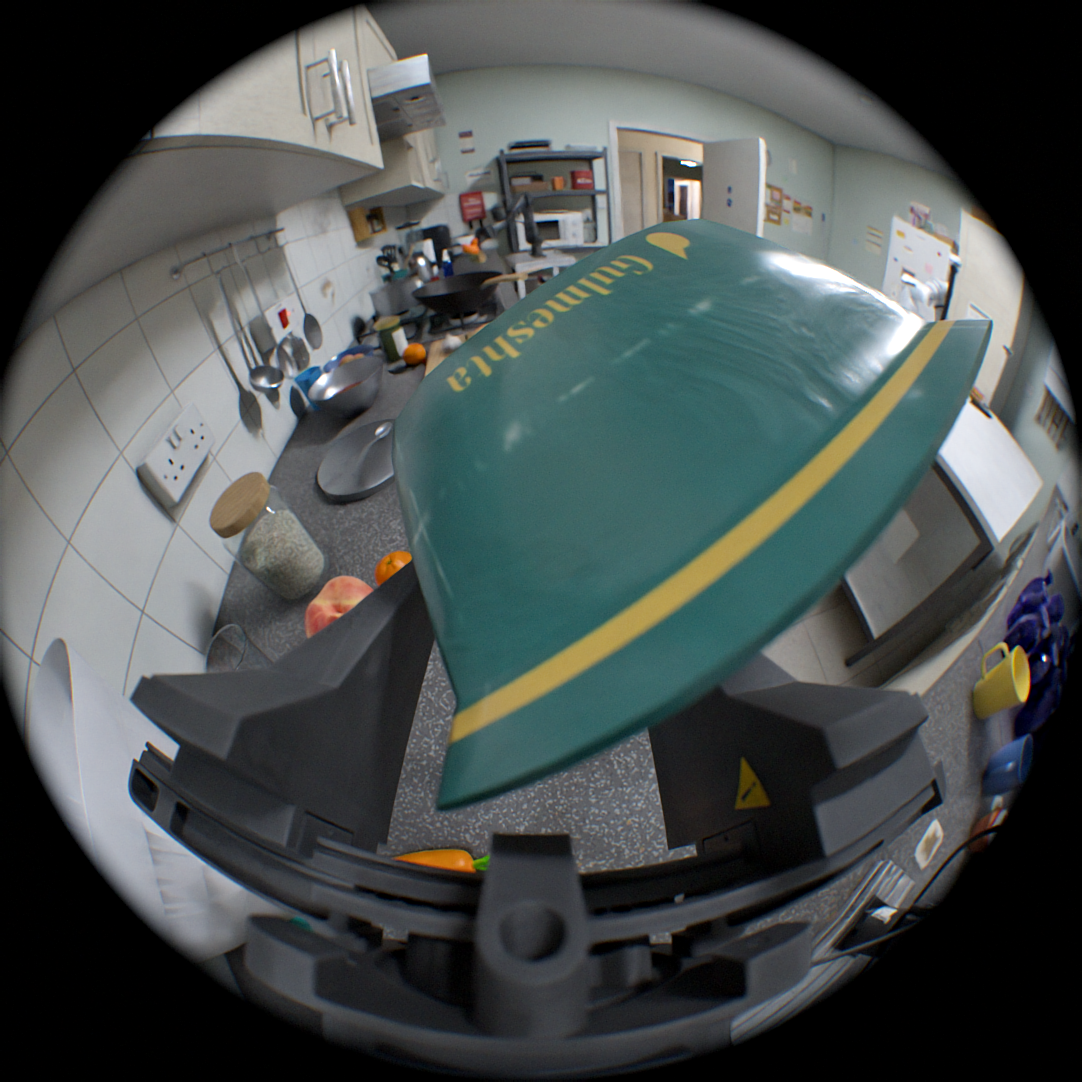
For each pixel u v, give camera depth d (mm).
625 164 2551
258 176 204
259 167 177
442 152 1522
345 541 479
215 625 401
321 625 310
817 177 1399
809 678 1036
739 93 834
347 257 986
